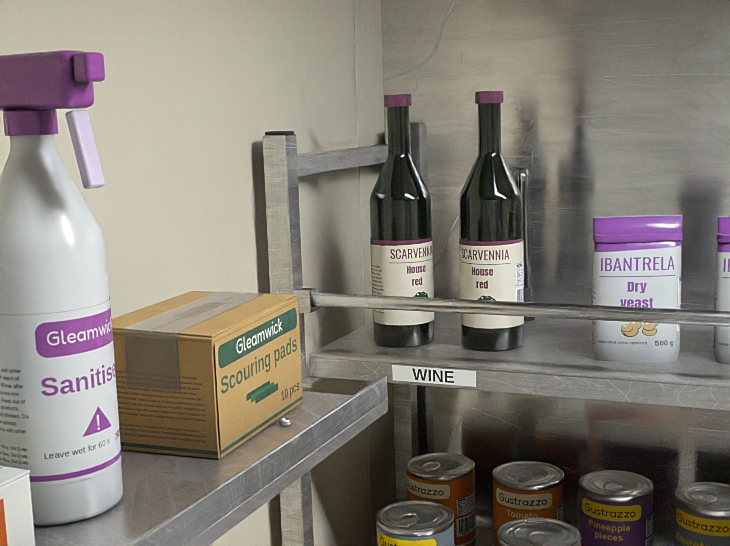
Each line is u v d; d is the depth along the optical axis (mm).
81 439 665
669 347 1107
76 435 663
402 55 1513
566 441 1506
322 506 1380
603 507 1327
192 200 1062
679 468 1446
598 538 1338
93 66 625
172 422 795
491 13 1450
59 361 651
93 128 911
